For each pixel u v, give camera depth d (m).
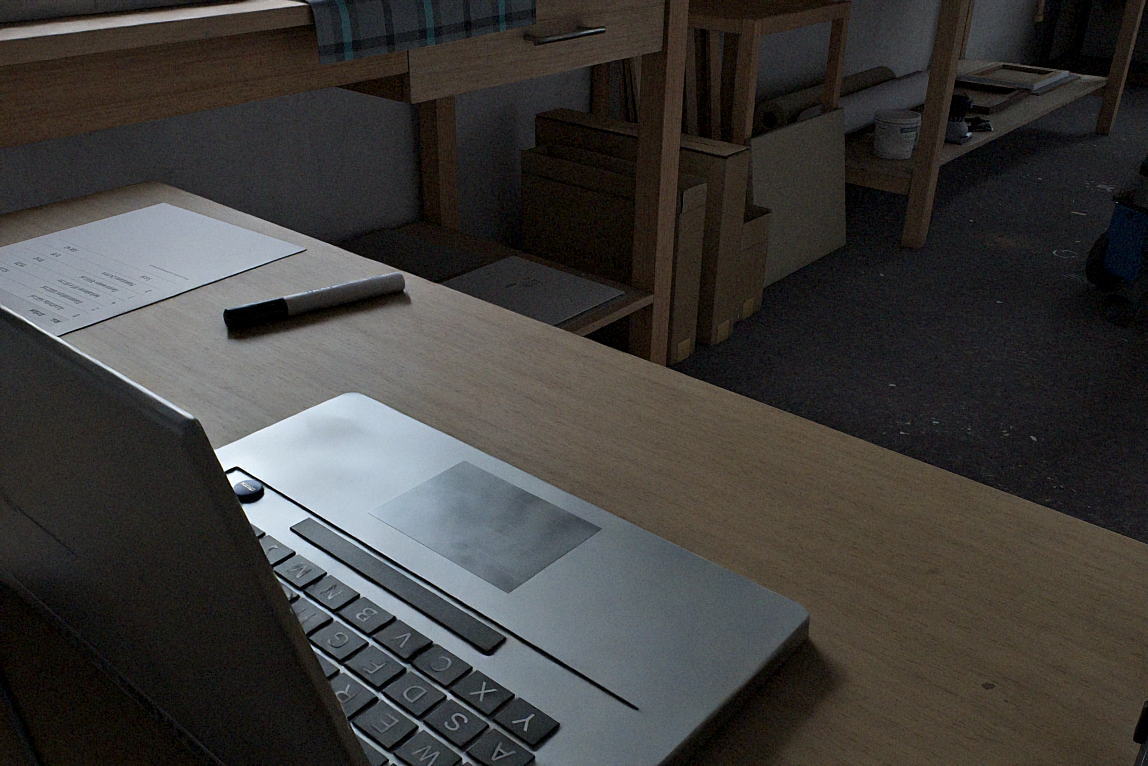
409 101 1.530
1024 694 0.460
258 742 0.321
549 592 0.493
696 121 3.135
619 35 1.840
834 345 2.529
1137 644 0.490
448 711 0.426
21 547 0.416
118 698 0.450
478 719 0.422
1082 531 0.570
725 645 0.463
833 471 0.620
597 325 2.048
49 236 0.953
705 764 0.422
